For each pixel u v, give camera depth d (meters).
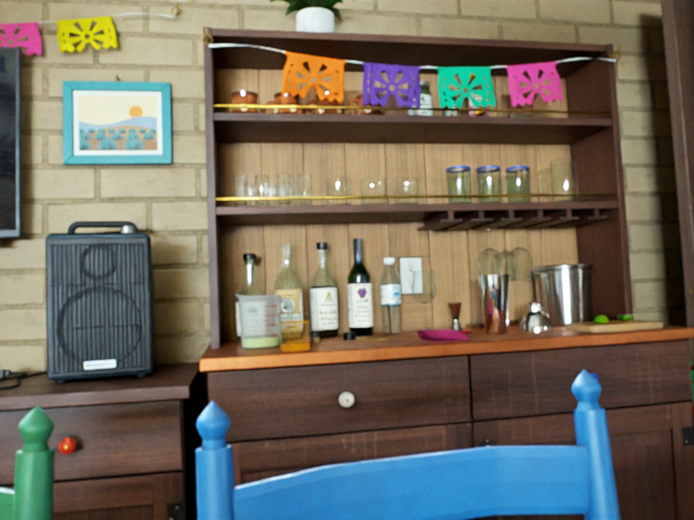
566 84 2.035
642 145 2.098
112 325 1.429
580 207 1.752
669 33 1.816
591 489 0.542
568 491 0.545
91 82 1.748
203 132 1.821
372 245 1.874
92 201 1.748
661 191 2.101
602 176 1.851
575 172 2.000
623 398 1.489
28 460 0.477
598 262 1.887
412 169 1.916
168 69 1.815
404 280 1.877
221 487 0.465
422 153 1.926
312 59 1.596
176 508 1.293
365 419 1.366
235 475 1.304
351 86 1.897
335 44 1.682
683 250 1.787
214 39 1.613
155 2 1.821
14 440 1.245
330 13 1.728
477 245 1.939
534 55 1.820
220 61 1.767
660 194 2.102
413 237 1.900
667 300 2.075
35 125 1.729
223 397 1.311
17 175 1.638
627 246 1.767
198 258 1.793
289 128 1.682
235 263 1.792
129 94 1.775
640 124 2.103
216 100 1.816
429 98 1.777
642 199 2.082
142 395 1.282
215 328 1.532
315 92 1.874
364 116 1.649
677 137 1.800
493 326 1.582
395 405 1.381
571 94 2.007
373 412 1.370
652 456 1.495
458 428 1.405
